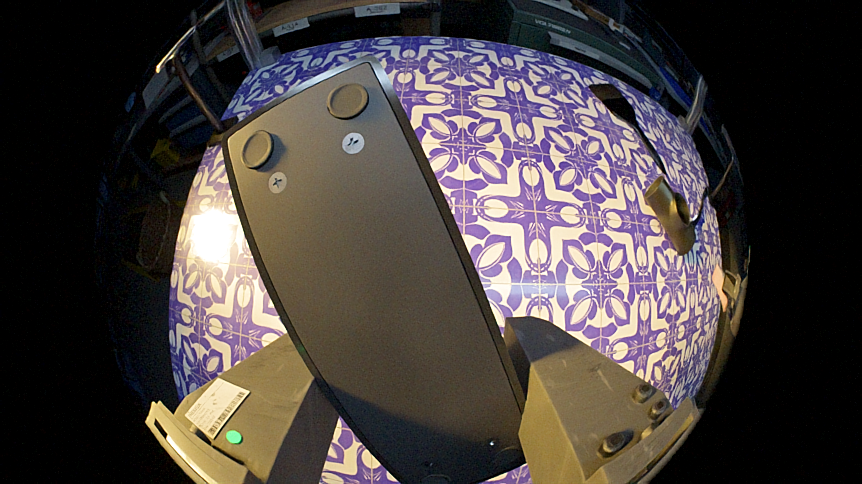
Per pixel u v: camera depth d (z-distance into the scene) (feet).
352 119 0.192
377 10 1.561
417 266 0.201
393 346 0.203
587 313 0.984
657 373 0.858
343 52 1.466
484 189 1.143
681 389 0.762
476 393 0.210
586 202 1.123
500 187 1.145
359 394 0.204
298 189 0.192
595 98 1.339
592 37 1.426
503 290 1.024
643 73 1.495
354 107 0.189
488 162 1.182
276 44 2.887
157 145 3.465
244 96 1.406
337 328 0.200
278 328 0.992
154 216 3.506
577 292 1.011
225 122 1.292
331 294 0.198
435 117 1.260
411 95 1.309
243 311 1.010
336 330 0.200
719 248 1.019
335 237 0.196
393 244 0.199
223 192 1.183
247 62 1.396
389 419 0.207
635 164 1.194
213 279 1.051
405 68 1.382
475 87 1.326
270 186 0.191
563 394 0.169
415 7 1.550
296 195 0.193
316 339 0.200
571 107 1.298
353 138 0.193
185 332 0.969
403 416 0.208
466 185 1.150
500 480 0.784
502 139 1.219
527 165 1.177
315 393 0.197
